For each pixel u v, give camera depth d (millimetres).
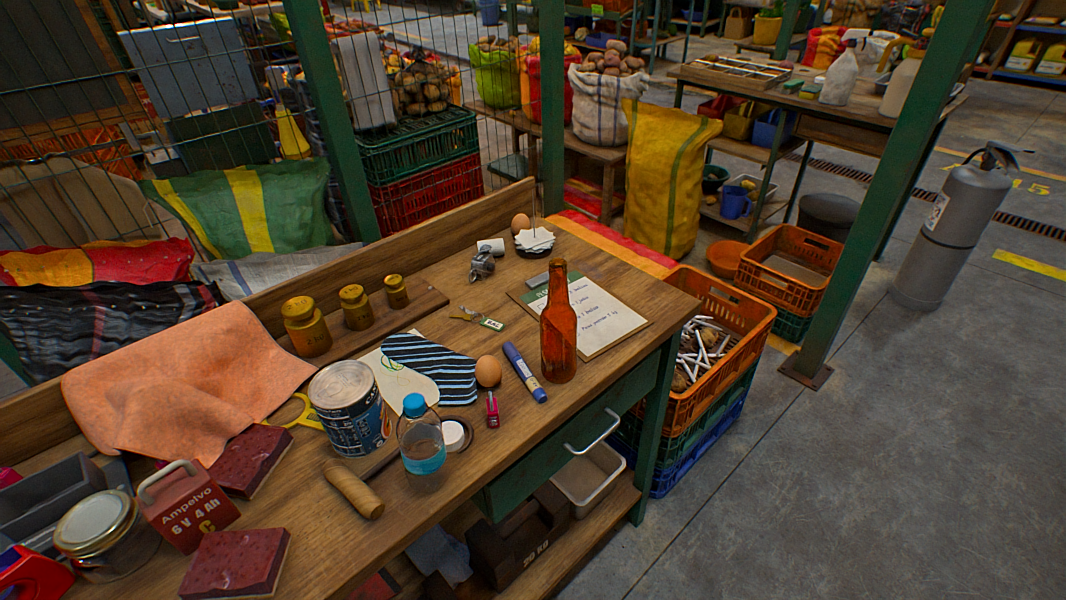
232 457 698
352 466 711
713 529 1496
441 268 1085
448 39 6737
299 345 843
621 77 2409
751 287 2113
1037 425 1752
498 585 1156
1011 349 2038
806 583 1374
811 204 2472
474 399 782
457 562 1243
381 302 977
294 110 3512
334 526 644
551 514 1202
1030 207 2912
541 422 762
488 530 1171
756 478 1622
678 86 2500
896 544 1449
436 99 2060
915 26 3827
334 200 2524
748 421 1796
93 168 1361
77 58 1211
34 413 713
